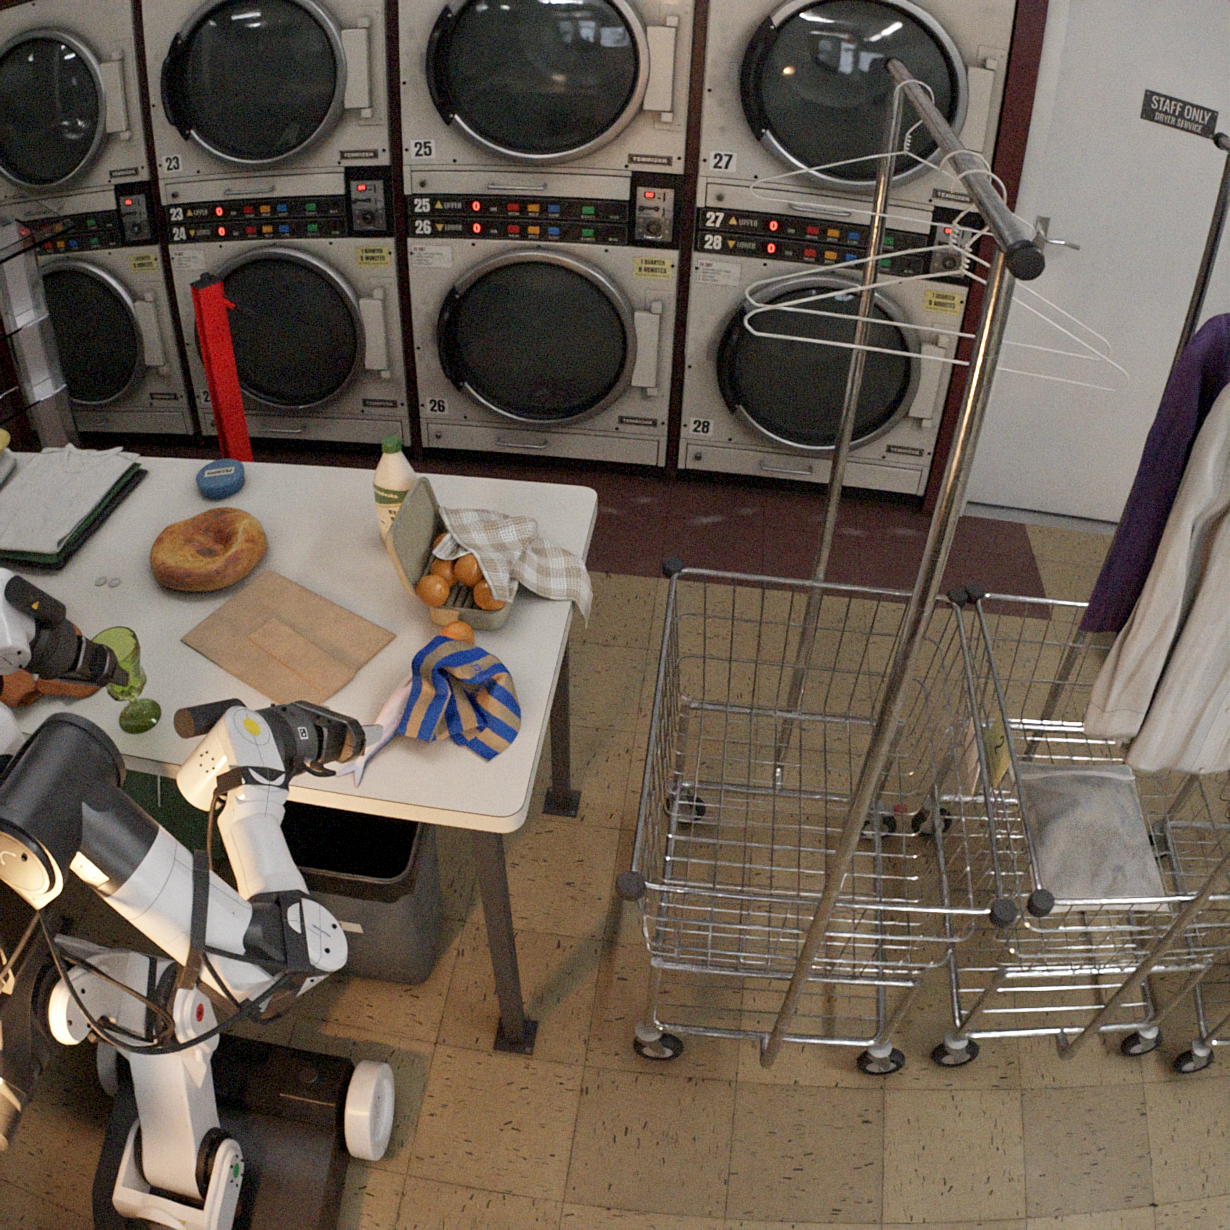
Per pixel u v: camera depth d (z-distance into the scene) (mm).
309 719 1158
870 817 2263
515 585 1589
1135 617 1258
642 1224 1640
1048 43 2236
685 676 2725
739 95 2482
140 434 3449
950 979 1900
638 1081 1873
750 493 3366
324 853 2083
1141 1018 1953
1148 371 2954
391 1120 1749
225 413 2466
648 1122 1805
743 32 2355
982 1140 1762
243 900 859
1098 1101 1807
